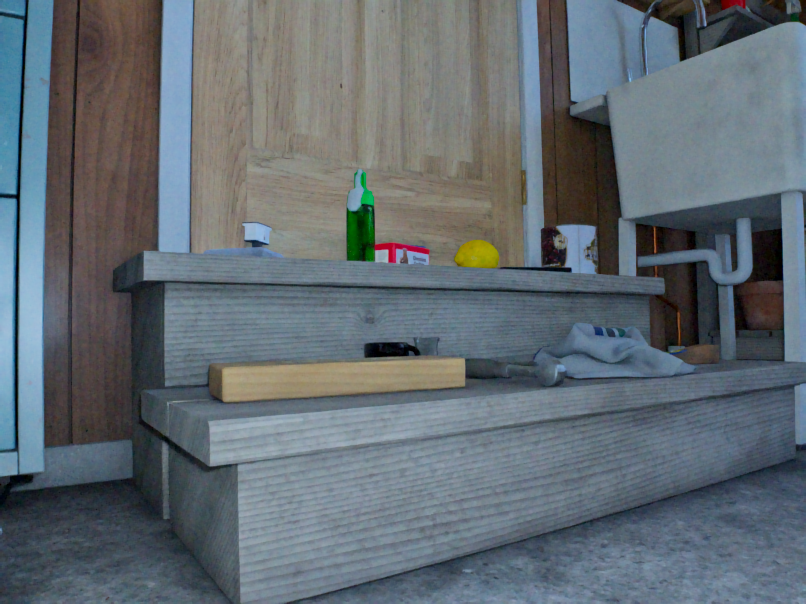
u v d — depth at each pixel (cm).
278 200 120.8
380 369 71.6
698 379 89.3
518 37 158.3
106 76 104.1
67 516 82.4
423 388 74.1
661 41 192.1
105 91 104.0
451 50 146.5
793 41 118.0
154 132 108.3
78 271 100.8
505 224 153.0
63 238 99.7
